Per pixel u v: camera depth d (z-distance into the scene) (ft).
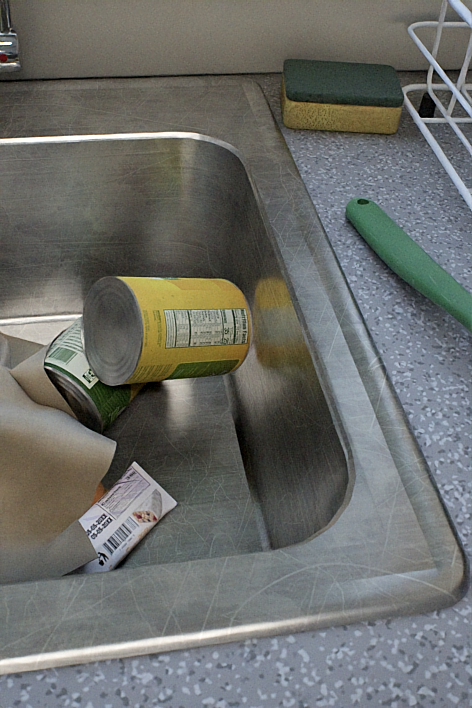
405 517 1.161
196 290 1.785
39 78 2.131
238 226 1.963
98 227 2.090
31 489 1.700
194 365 1.781
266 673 0.986
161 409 2.031
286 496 1.611
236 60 2.197
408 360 1.418
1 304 2.197
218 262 2.141
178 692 0.962
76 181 1.988
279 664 0.995
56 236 2.084
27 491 1.700
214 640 1.009
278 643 1.016
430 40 2.258
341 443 1.271
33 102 2.028
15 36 1.832
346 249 1.653
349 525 1.146
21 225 2.042
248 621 1.022
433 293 1.432
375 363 1.388
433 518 1.156
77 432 1.697
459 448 1.274
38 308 2.230
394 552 1.116
